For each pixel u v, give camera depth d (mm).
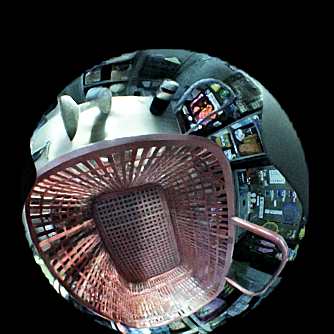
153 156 108
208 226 179
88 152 54
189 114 1196
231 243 134
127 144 68
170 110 311
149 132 281
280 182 519
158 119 292
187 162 156
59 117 125
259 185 742
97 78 362
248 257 950
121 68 331
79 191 127
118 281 185
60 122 137
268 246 650
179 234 288
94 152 58
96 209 223
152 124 284
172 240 314
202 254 210
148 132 280
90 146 54
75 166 60
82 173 78
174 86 153
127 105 243
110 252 233
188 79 1044
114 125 235
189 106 1130
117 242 246
